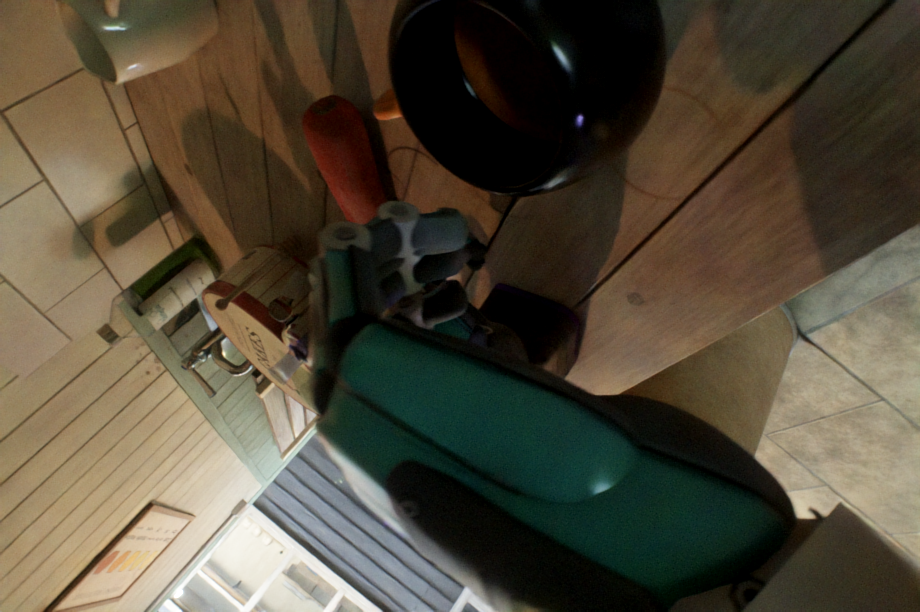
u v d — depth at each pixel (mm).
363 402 72
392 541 4651
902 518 1593
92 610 1736
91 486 1128
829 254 226
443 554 74
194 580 6786
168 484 1584
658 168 248
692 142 229
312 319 101
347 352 72
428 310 132
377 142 360
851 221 210
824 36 172
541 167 241
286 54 349
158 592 2505
